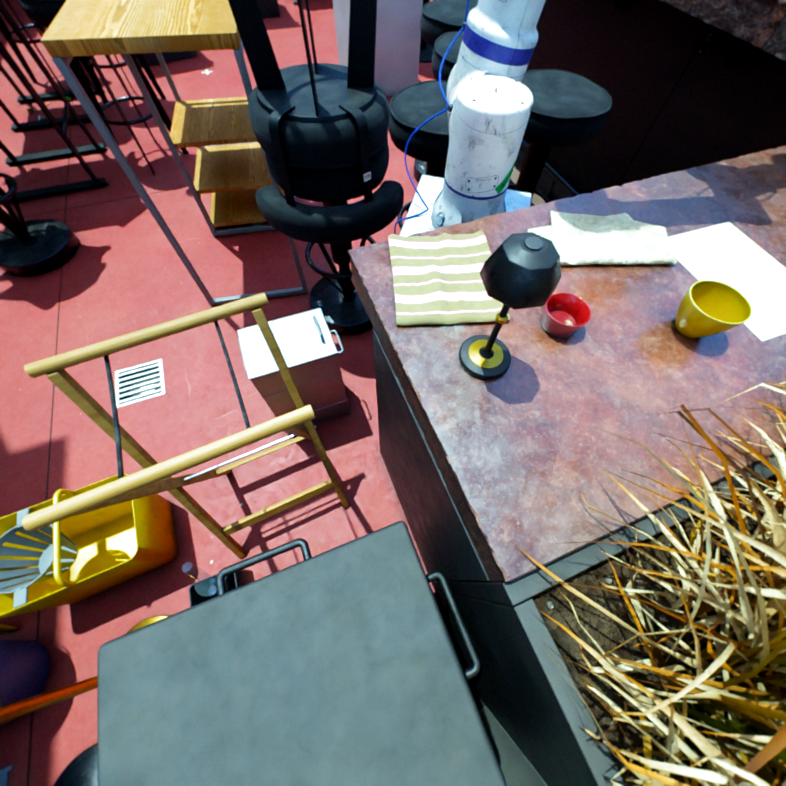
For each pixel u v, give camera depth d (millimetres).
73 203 2125
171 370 1590
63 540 1021
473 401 562
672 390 584
